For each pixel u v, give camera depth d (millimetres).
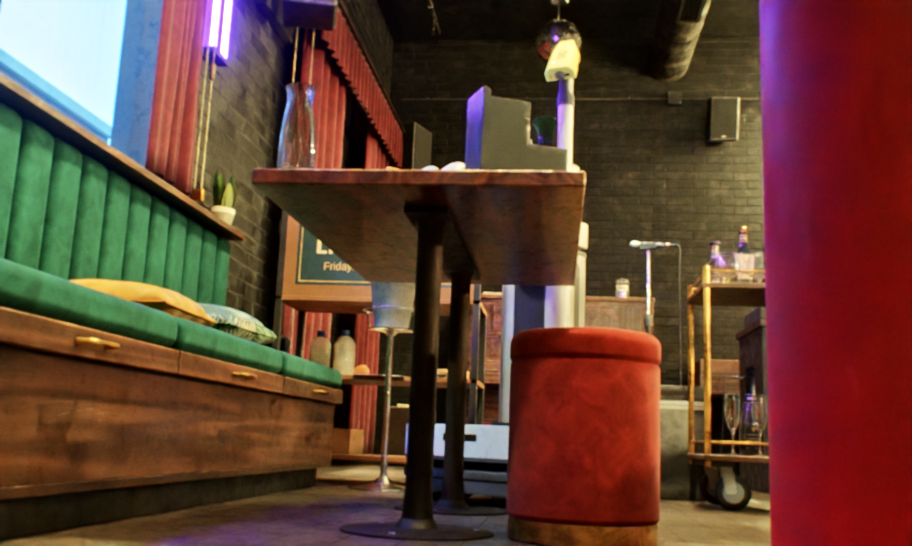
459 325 2733
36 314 1566
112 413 1868
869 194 245
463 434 2688
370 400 6393
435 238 2101
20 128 2361
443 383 3955
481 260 2638
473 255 2572
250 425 2704
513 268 2739
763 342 4822
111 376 1861
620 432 1859
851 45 255
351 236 2393
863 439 236
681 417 3754
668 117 7552
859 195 247
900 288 236
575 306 3289
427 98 7805
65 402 1690
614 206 7463
